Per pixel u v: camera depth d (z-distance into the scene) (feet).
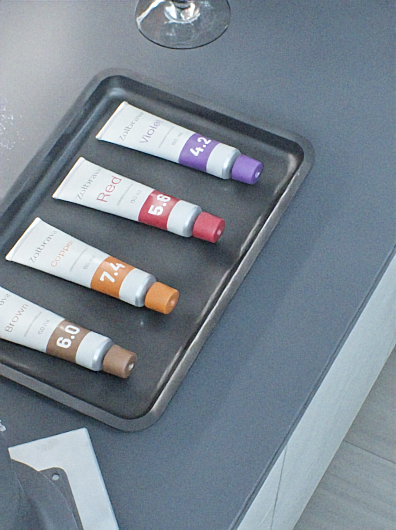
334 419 4.784
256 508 3.704
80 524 2.808
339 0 3.652
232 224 3.258
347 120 3.437
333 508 5.965
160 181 3.324
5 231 3.236
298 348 3.096
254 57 3.546
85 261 3.133
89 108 3.412
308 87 3.493
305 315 3.141
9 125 3.433
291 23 3.609
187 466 2.945
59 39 3.583
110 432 2.988
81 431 2.937
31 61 3.543
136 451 2.964
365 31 3.594
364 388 5.491
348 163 3.366
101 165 3.350
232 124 3.375
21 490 2.314
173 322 3.118
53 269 3.152
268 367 3.071
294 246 3.240
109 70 3.436
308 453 4.441
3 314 3.087
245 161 3.249
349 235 3.255
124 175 3.334
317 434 4.410
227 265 3.198
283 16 3.622
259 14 3.626
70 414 3.011
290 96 3.478
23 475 2.629
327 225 3.271
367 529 5.912
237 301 3.161
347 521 5.933
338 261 3.217
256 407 3.019
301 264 3.213
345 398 4.791
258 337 3.111
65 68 3.530
